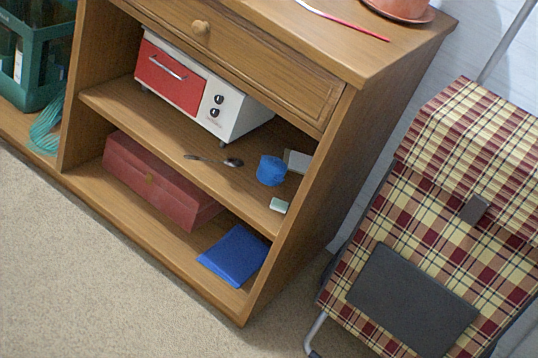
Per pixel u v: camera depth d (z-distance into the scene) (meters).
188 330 1.412
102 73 1.456
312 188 1.168
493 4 1.285
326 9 1.146
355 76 0.999
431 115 1.073
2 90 1.692
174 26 1.176
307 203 1.207
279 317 1.519
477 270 1.155
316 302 1.407
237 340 1.432
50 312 1.343
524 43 1.282
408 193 1.171
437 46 1.333
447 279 1.197
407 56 1.122
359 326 1.364
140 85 1.518
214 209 1.577
